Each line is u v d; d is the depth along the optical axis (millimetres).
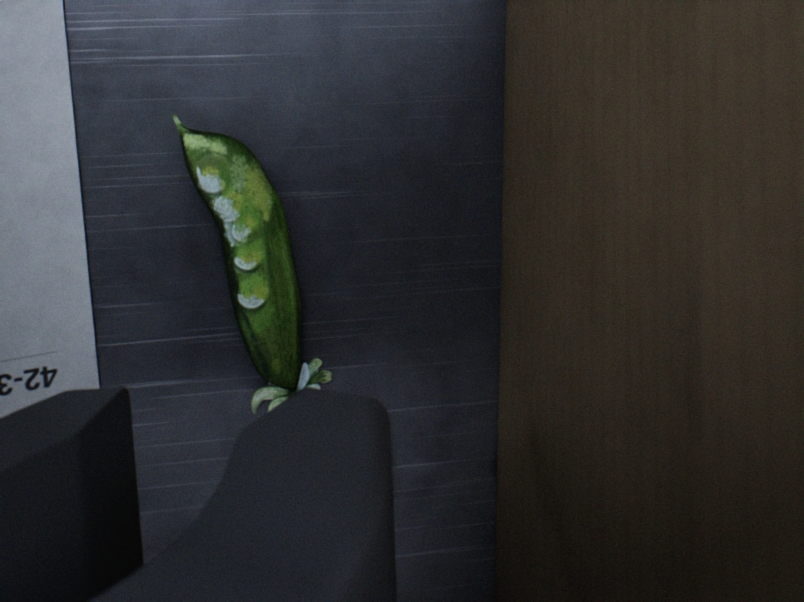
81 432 160
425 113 287
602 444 188
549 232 234
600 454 189
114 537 174
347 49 285
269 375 261
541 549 226
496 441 276
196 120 274
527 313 250
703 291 138
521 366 253
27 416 167
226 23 280
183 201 270
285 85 280
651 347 166
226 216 261
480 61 292
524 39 269
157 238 268
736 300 128
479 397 277
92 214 265
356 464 145
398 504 269
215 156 262
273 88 280
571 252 215
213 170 261
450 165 286
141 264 266
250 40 280
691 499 147
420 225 282
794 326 113
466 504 272
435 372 276
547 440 226
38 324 258
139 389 261
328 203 278
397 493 269
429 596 267
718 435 131
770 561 116
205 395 264
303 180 277
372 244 278
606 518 184
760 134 124
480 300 282
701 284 139
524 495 243
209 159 262
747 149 127
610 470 183
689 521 148
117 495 176
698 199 142
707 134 140
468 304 281
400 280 278
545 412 229
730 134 133
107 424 172
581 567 197
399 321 276
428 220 282
